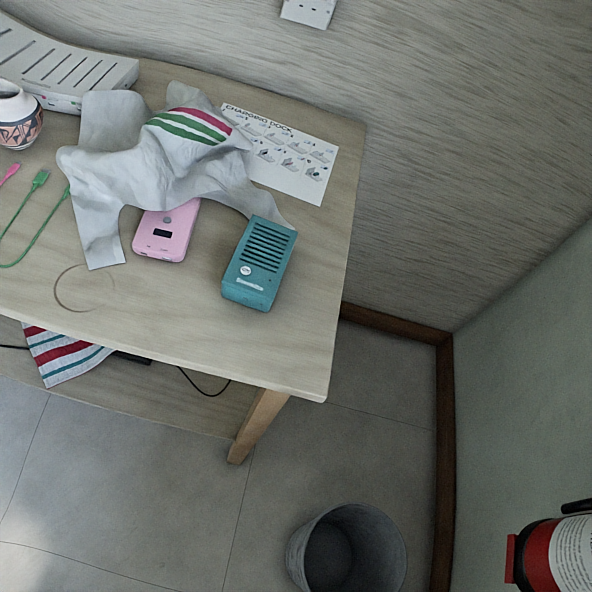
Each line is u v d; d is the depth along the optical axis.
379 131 0.851
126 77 0.663
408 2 0.618
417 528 1.180
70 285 0.492
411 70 0.729
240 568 1.015
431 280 1.226
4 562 0.871
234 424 0.996
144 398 0.971
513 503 0.916
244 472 1.136
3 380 1.073
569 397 0.851
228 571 1.004
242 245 0.538
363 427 1.293
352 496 1.180
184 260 0.553
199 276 0.546
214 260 0.565
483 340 1.255
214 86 0.759
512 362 1.090
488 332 1.241
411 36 0.672
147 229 0.542
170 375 1.014
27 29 0.652
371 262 1.203
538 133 0.774
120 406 0.948
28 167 0.561
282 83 0.798
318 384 0.514
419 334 1.472
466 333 1.363
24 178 0.550
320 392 0.509
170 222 0.557
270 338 0.528
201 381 1.027
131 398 0.963
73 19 0.720
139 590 0.921
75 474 1.018
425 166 0.903
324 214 0.666
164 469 1.087
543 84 0.682
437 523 1.182
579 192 0.866
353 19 0.665
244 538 1.054
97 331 0.474
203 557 1.006
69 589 0.876
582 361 0.841
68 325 0.468
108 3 0.686
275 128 0.740
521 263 1.100
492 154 0.845
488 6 0.596
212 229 0.591
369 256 1.182
